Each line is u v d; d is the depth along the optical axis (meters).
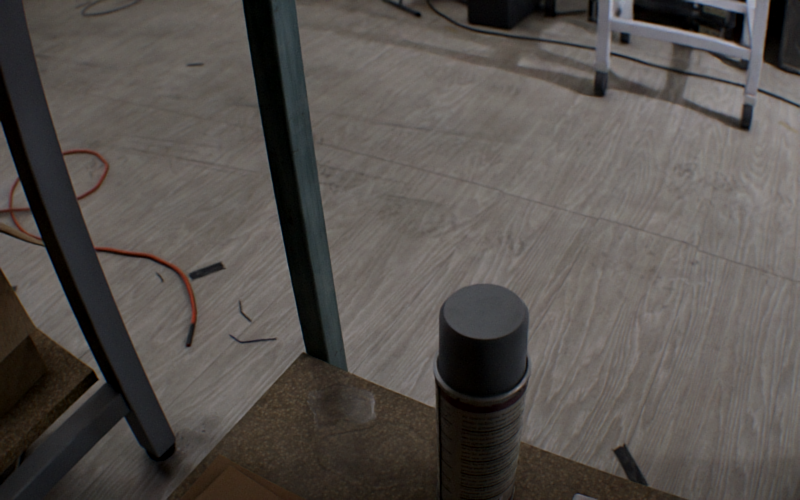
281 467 0.569
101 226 1.270
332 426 0.604
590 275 1.061
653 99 1.562
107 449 0.833
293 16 0.486
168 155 1.480
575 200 1.231
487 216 1.207
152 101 1.743
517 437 0.463
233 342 0.994
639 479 0.750
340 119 1.548
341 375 0.654
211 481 0.544
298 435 0.597
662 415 0.825
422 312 1.022
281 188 0.565
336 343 0.682
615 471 0.765
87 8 2.766
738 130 1.428
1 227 0.698
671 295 1.007
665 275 1.046
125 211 1.307
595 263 1.084
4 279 0.623
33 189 0.565
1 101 0.513
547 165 1.334
